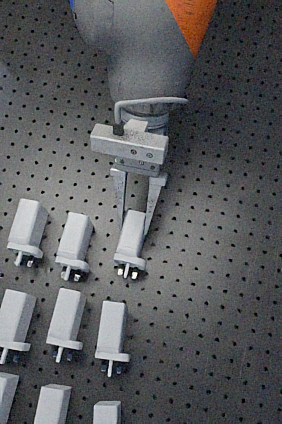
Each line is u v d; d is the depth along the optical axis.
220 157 0.825
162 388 0.727
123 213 0.729
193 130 0.841
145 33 0.518
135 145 0.560
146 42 0.526
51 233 0.802
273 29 0.888
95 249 0.791
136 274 0.745
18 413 0.728
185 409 0.718
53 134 0.851
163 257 0.782
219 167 0.820
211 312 0.754
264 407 0.714
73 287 0.775
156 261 0.780
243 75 0.866
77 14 0.530
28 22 0.916
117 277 0.776
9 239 0.736
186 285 0.767
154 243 0.789
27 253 0.752
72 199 0.829
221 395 0.721
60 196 0.819
